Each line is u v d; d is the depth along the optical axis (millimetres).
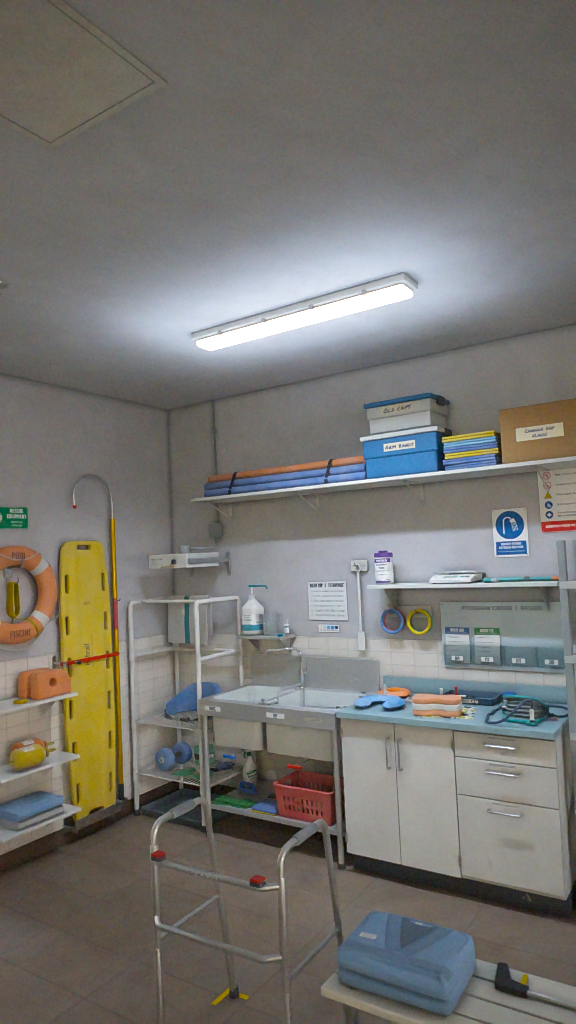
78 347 3785
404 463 3967
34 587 4315
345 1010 2027
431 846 3514
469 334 3877
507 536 3944
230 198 2288
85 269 2786
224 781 5039
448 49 1643
